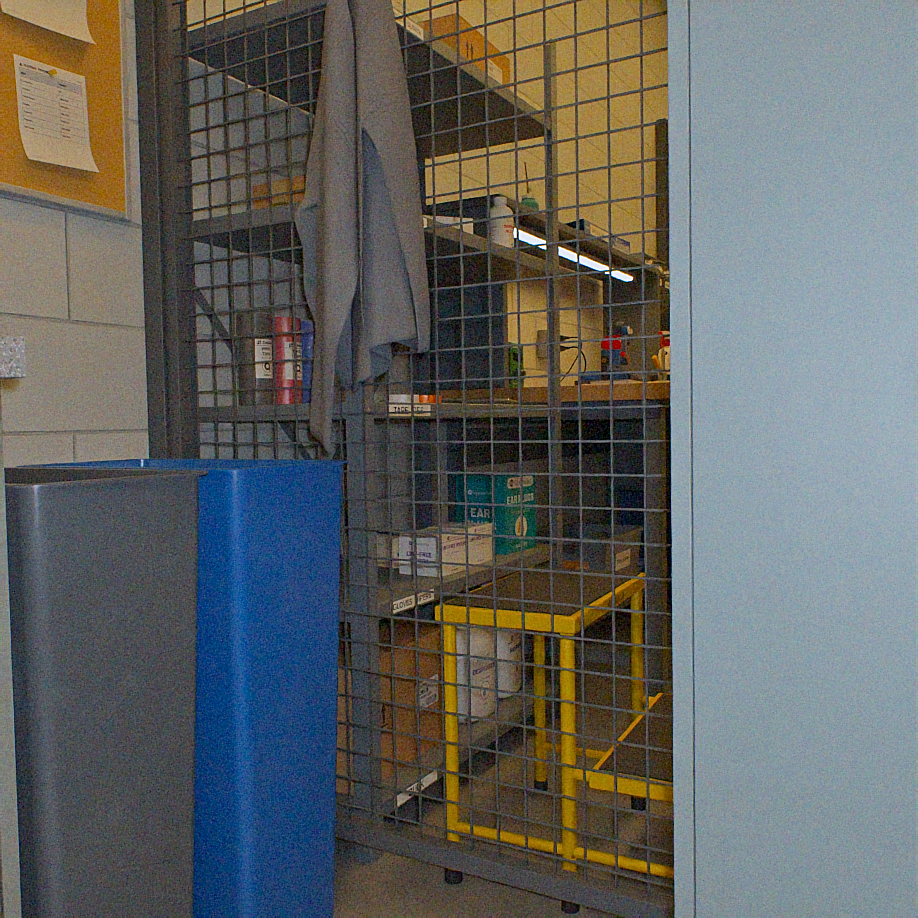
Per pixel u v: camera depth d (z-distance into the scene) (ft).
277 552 4.254
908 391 2.158
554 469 7.883
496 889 5.039
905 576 2.179
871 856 2.246
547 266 4.380
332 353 4.356
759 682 2.366
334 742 4.701
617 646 10.391
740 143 2.329
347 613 5.372
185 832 3.801
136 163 5.679
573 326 12.074
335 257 4.339
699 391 2.412
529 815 5.978
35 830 3.240
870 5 2.162
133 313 5.664
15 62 4.883
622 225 13.791
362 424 5.243
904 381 2.161
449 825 5.102
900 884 2.215
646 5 14.778
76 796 3.318
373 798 5.075
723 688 2.415
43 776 3.221
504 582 5.704
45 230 5.118
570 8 11.926
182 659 3.752
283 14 5.415
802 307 2.271
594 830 5.743
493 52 7.277
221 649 4.115
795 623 2.313
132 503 3.497
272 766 4.275
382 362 4.877
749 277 2.333
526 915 4.769
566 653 4.727
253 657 4.133
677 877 2.503
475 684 6.871
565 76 11.788
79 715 3.318
